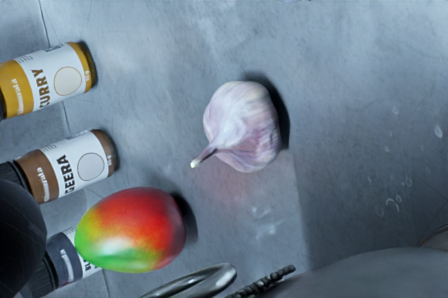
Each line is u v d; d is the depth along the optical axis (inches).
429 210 16.62
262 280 12.89
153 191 25.40
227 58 20.80
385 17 15.73
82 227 25.06
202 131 23.20
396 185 17.18
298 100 18.96
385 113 16.68
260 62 19.67
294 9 17.91
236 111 18.90
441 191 16.14
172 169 25.64
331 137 18.43
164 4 22.45
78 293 33.88
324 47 17.53
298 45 18.24
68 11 27.94
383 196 17.66
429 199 16.51
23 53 29.85
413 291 11.89
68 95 27.34
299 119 19.18
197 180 24.51
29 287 27.41
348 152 18.11
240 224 23.29
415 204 16.90
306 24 17.75
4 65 26.26
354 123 17.59
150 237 24.30
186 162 24.69
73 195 32.58
